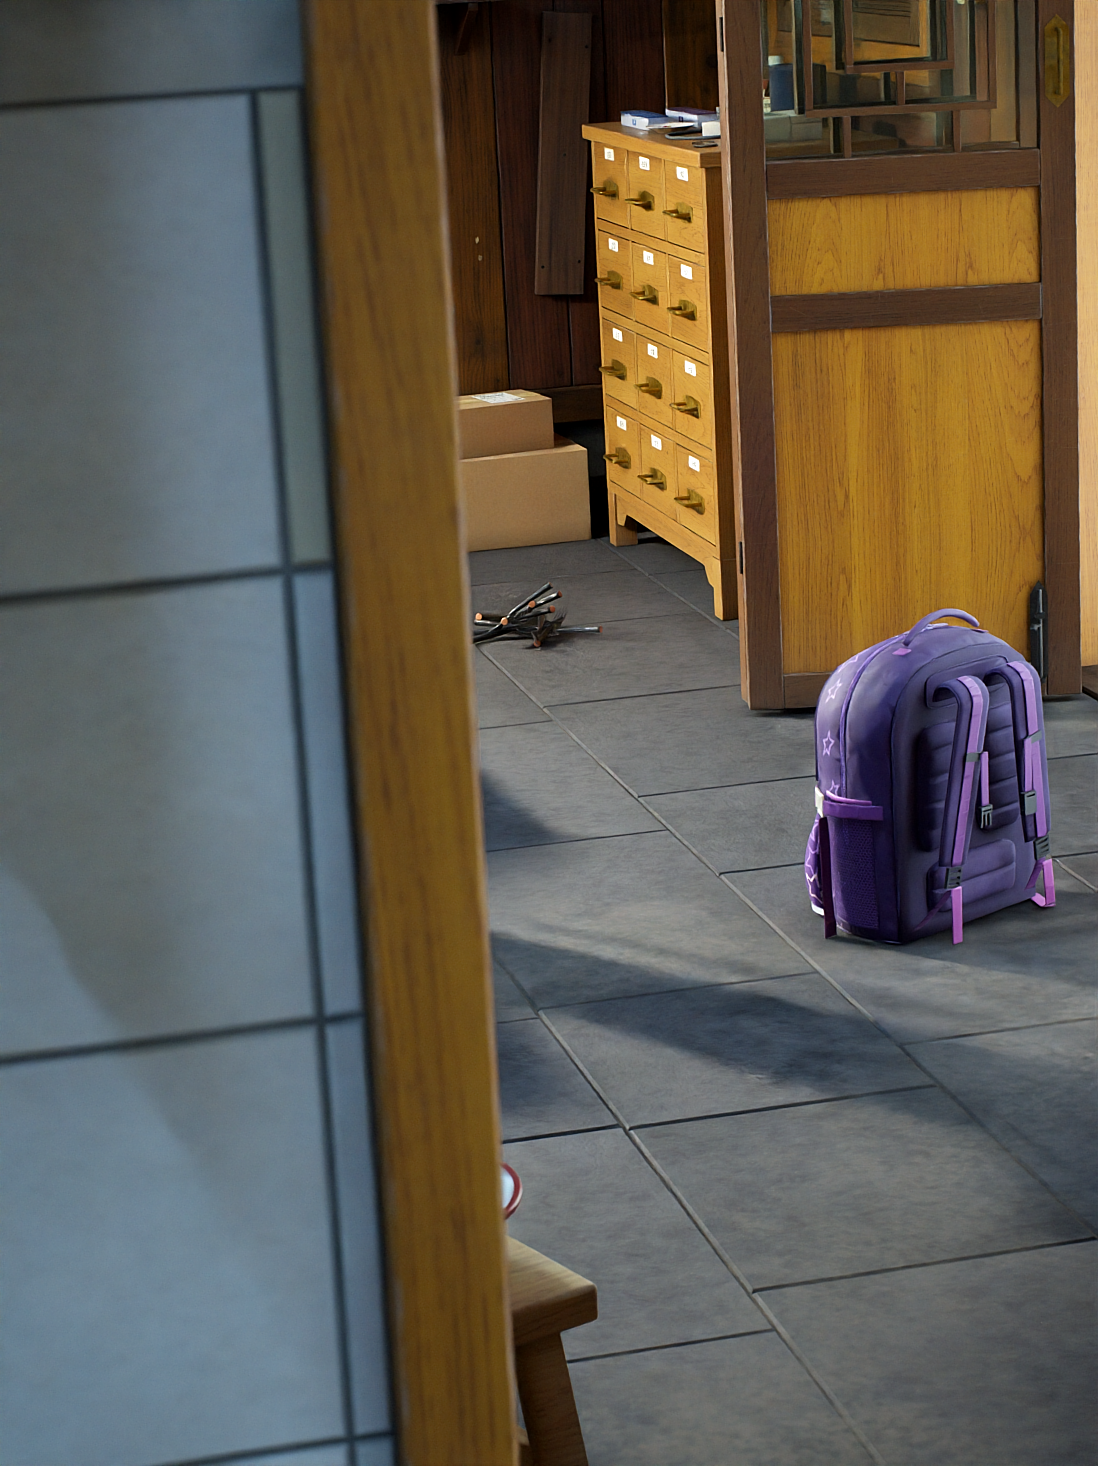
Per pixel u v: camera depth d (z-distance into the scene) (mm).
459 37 7178
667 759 5443
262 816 1071
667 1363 3255
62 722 1048
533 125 7327
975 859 4493
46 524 1031
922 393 5546
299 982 1088
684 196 6336
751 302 5497
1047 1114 3842
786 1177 3699
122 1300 1099
